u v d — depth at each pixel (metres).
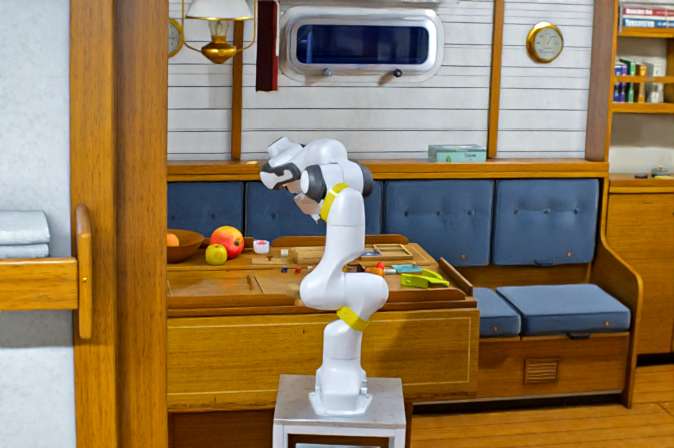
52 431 1.646
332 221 3.796
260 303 4.144
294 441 4.334
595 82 5.669
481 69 5.628
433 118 5.636
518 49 5.641
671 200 5.629
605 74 5.560
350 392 3.792
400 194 5.361
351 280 3.802
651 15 5.513
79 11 1.522
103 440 1.652
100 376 1.632
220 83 5.415
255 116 5.478
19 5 1.515
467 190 5.415
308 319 4.142
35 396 1.631
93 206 1.580
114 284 1.618
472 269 5.575
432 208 5.407
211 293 4.261
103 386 1.636
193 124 5.433
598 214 5.591
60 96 1.551
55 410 1.641
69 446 1.656
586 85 5.743
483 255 5.498
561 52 5.637
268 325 4.118
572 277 5.681
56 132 1.560
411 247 4.928
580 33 5.681
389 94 5.572
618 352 5.296
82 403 1.635
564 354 5.246
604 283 5.537
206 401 4.110
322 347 4.164
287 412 3.794
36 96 1.545
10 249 1.464
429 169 5.353
